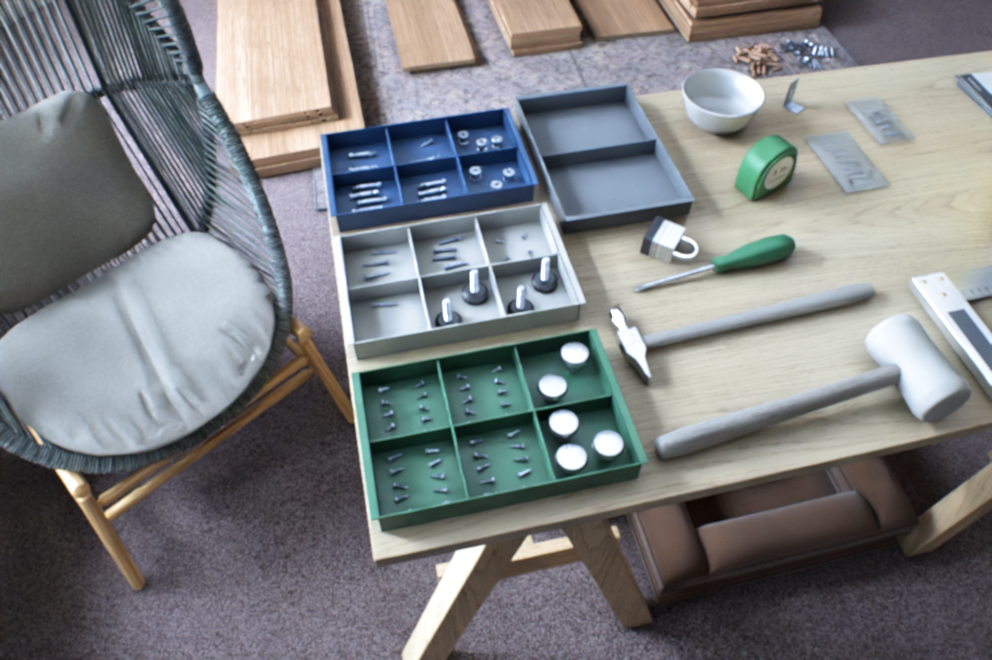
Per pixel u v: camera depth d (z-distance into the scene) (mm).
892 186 973
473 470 722
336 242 876
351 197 956
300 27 2221
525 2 2354
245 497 1405
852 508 1236
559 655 1226
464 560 935
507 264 862
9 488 1416
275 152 1934
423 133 1036
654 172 988
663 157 985
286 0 2324
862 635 1238
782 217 938
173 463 1309
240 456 1458
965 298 844
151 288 1319
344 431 1492
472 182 978
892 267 884
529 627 1255
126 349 1240
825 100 1090
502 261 891
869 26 2418
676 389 780
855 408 764
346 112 2026
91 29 1268
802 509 1242
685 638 1240
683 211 935
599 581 1044
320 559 1330
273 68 2092
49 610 1272
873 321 834
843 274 878
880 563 1314
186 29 1145
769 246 869
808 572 1307
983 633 1235
